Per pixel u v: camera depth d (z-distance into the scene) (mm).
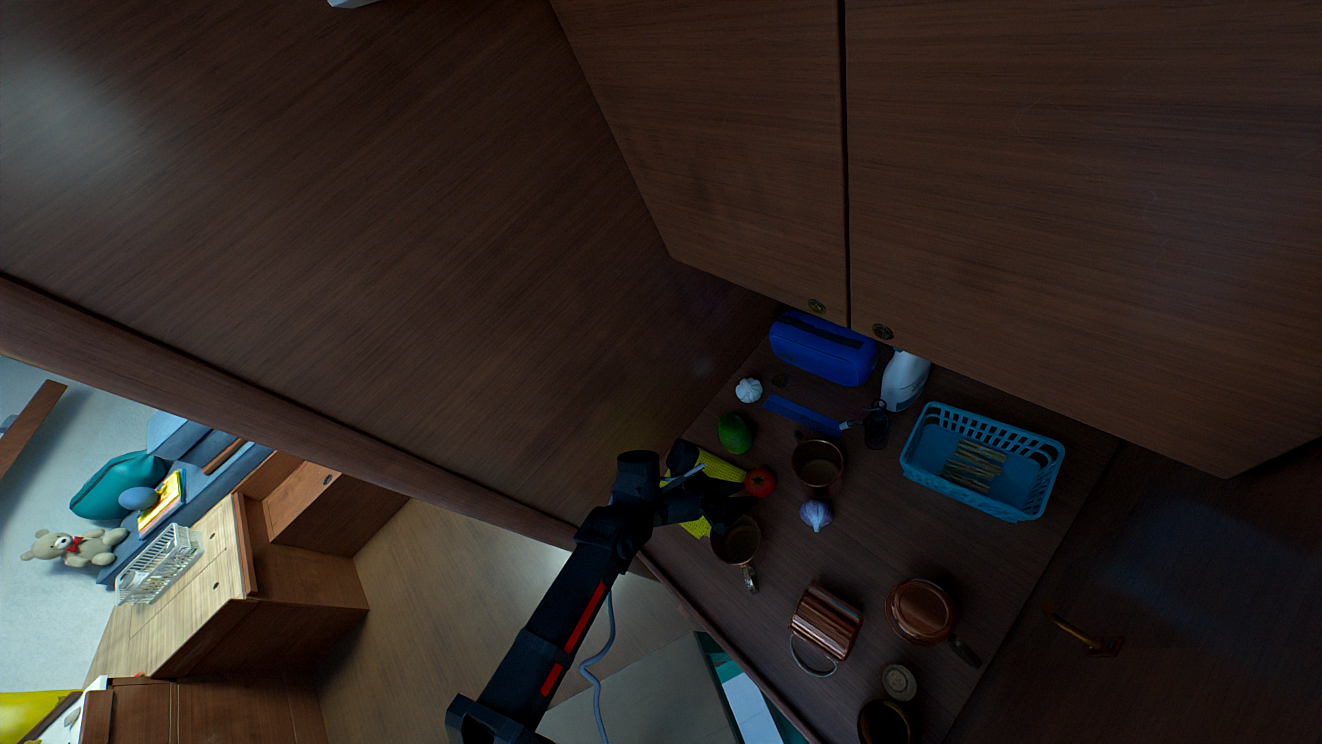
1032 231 281
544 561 1944
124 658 1753
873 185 335
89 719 1377
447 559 2136
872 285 424
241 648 1784
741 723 1194
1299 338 230
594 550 522
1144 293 264
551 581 1882
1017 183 265
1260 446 289
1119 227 246
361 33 349
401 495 2399
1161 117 201
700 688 708
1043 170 250
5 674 1659
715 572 805
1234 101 183
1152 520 416
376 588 2196
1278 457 296
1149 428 337
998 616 635
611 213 588
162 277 335
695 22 329
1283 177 190
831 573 739
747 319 955
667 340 797
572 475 787
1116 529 486
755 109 354
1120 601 376
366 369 466
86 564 1908
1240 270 225
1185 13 174
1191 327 261
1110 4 185
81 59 270
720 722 675
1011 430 691
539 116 469
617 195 582
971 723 532
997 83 233
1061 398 373
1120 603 374
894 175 316
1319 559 216
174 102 302
